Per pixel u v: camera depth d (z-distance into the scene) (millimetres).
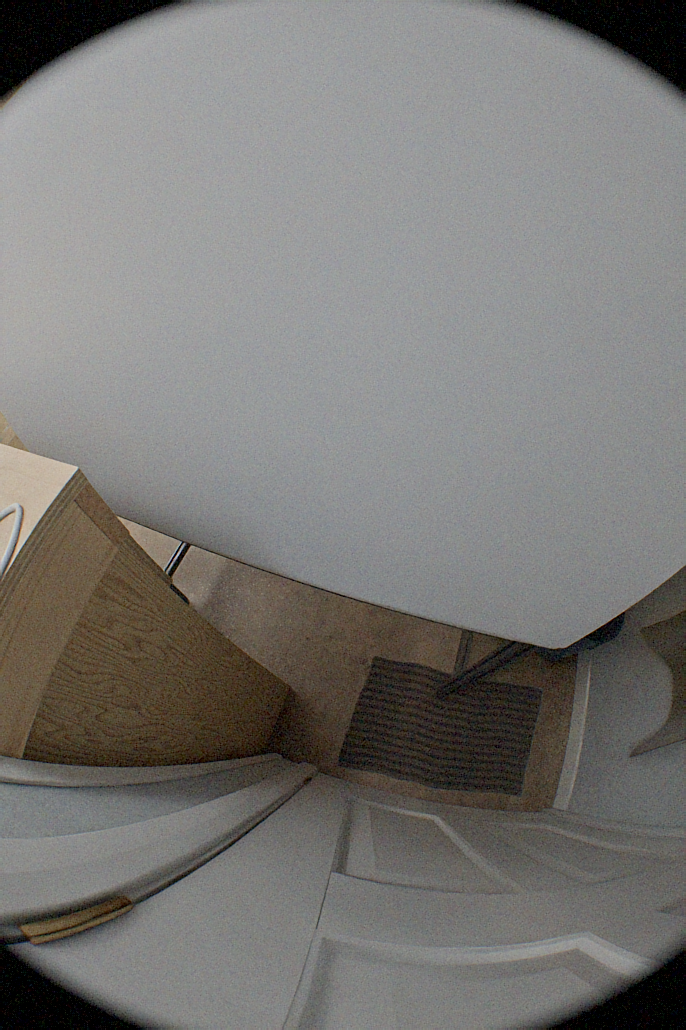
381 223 112
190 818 223
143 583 336
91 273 159
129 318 192
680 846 151
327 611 1218
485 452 200
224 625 1192
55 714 211
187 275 156
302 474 281
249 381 216
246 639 1161
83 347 228
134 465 377
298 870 212
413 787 842
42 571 181
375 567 370
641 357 110
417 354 164
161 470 361
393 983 54
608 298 98
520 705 962
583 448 167
